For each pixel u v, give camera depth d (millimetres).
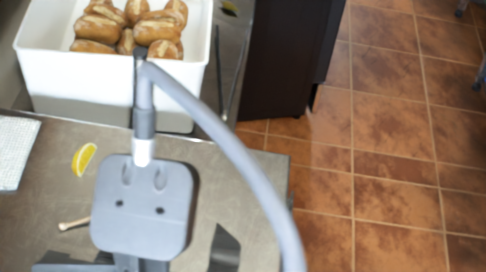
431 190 2280
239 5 1625
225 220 977
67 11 1480
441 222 2180
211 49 1487
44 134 1059
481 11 3184
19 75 1375
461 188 2302
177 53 1279
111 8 1435
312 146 2371
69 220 945
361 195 2229
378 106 2568
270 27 2083
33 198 965
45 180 992
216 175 1038
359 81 2665
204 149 1075
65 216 949
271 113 2387
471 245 2122
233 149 230
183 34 1513
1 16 1216
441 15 3105
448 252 2092
